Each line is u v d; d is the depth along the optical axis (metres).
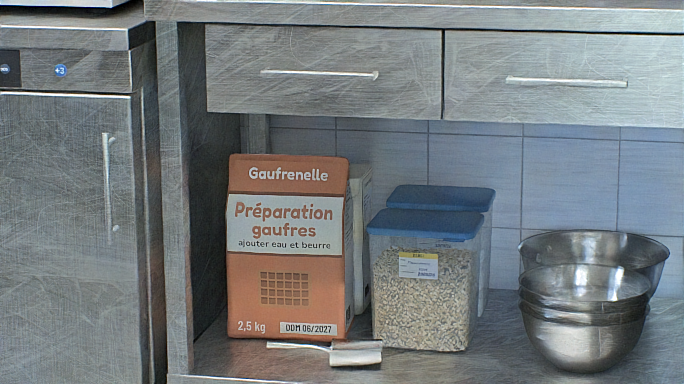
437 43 2.723
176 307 2.960
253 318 3.163
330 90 2.782
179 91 2.860
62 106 2.857
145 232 2.951
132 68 2.824
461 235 3.018
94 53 2.824
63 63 2.841
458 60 2.723
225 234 3.454
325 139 3.520
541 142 3.423
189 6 2.785
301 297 3.136
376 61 2.753
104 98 2.837
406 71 2.746
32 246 2.935
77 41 2.816
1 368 3.008
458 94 2.737
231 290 3.157
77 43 2.817
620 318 2.903
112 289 2.923
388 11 2.715
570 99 2.700
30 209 2.918
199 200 3.255
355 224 3.269
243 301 3.160
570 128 3.404
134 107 2.849
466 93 2.734
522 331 3.215
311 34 2.765
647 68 2.662
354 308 3.310
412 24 2.712
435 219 3.113
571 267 3.106
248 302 3.159
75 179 2.885
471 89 2.731
